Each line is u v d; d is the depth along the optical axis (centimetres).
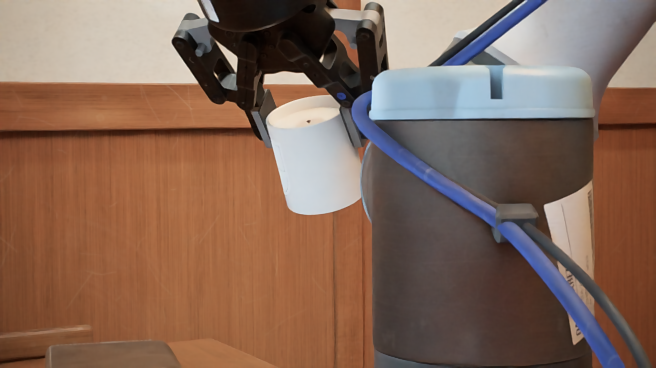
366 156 59.3
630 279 128.3
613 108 125.0
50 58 95.7
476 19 117.0
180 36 70.2
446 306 42.0
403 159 42.0
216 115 102.0
